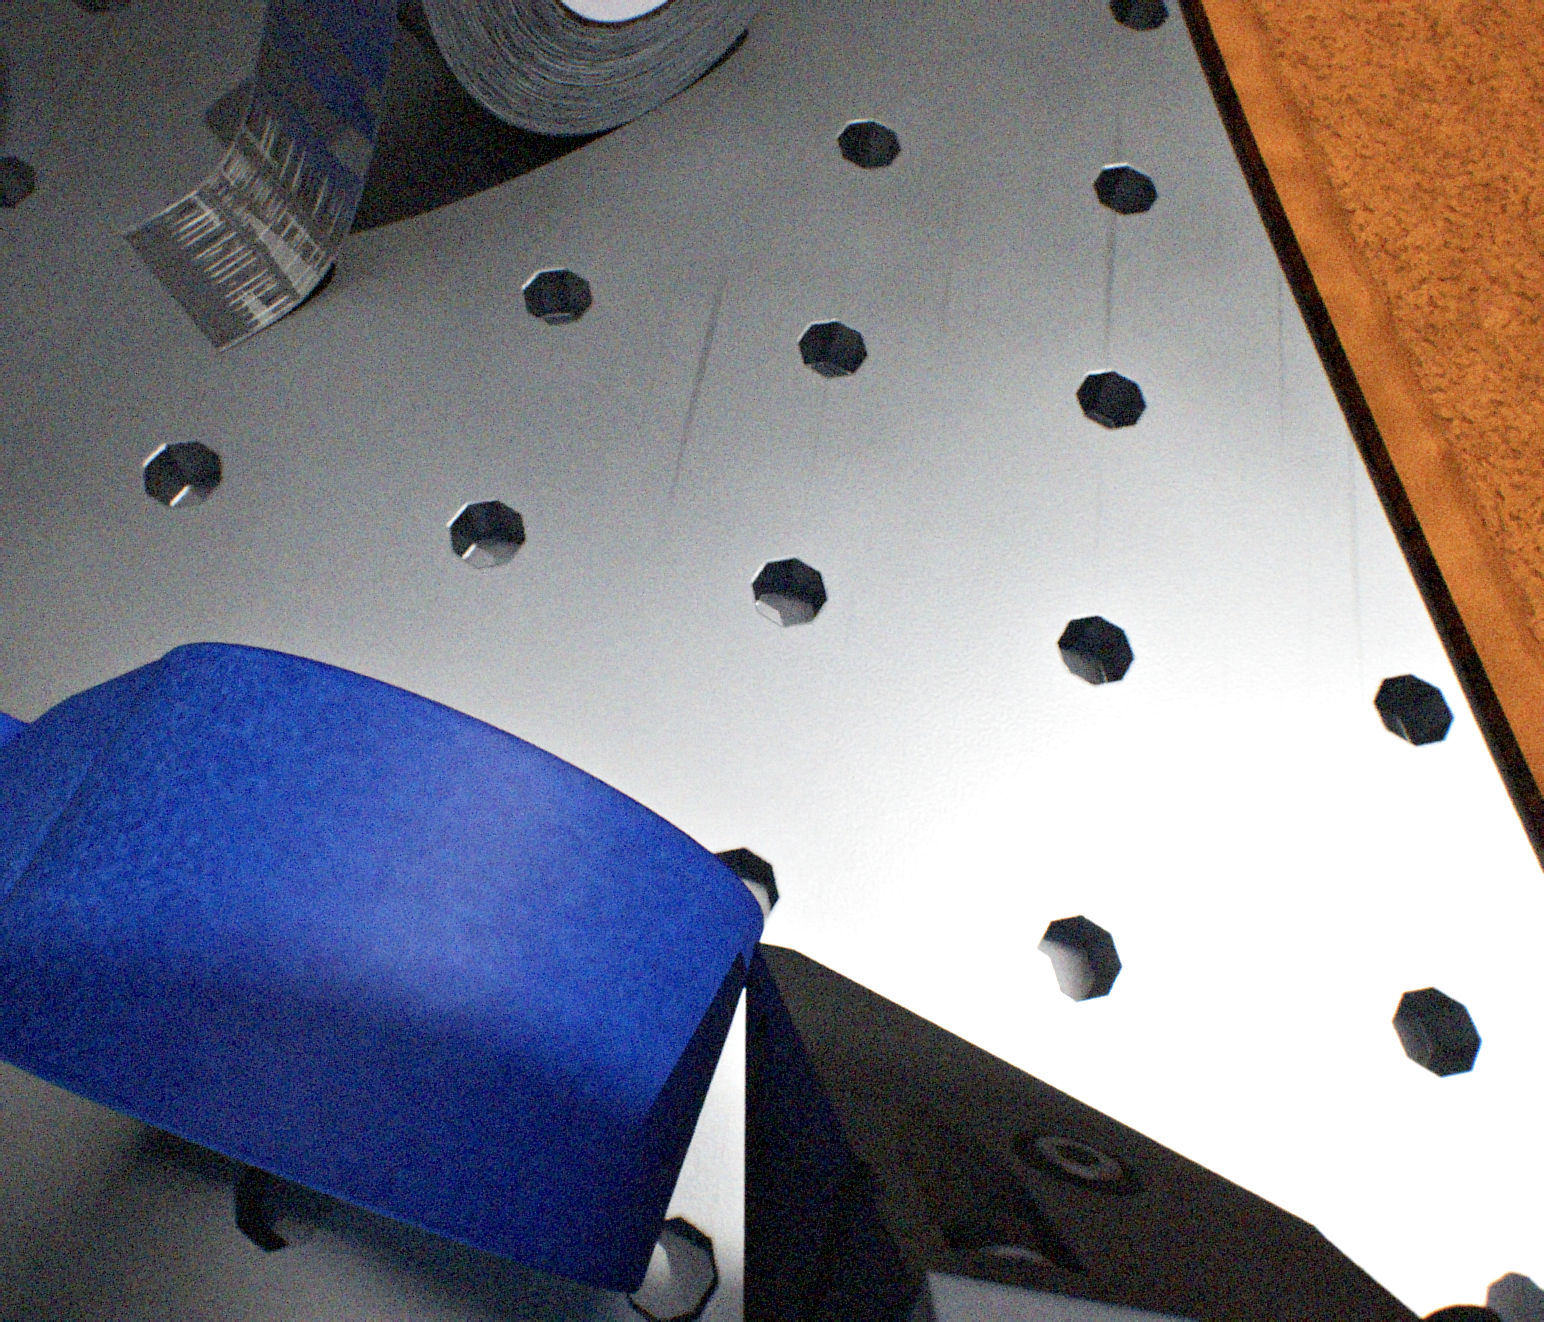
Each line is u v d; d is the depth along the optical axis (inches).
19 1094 6.32
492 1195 3.85
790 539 7.93
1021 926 6.98
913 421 8.37
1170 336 8.81
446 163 9.05
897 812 7.21
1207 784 7.41
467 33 7.69
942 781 7.31
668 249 8.86
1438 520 8.10
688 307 8.66
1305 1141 6.61
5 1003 3.93
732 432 8.25
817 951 6.85
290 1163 3.61
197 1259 6.06
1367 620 7.94
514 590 7.66
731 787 7.21
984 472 8.24
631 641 7.56
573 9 8.14
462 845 4.04
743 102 9.49
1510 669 7.68
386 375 8.26
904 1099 3.30
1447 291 8.91
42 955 3.98
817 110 9.51
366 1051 3.76
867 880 7.03
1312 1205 6.48
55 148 8.86
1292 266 9.12
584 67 8.58
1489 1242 6.47
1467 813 7.44
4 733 7.05
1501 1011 6.96
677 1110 4.58
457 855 4.02
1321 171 9.33
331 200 8.23
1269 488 8.32
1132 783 7.38
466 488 7.94
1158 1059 6.73
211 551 7.64
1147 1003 6.85
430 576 7.66
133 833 4.12
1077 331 8.78
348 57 7.70
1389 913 7.15
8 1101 6.30
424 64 9.44
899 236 9.04
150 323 8.30
